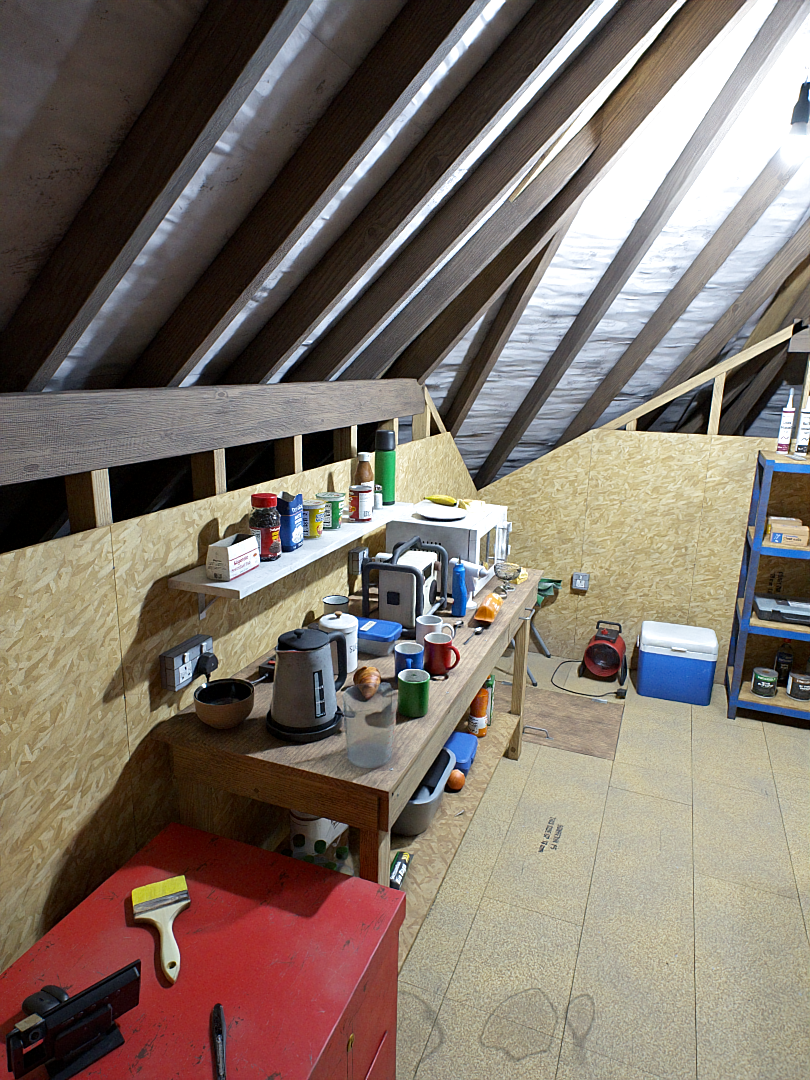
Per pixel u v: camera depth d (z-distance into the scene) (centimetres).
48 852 141.4
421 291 262.8
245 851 153.0
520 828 265.3
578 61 193.0
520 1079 174.7
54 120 102.5
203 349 166.4
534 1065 178.1
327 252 189.3
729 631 380.7
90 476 142.1
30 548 128.9
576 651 414.5
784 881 243.0
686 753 319.3
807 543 330.8
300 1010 116.9
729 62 229.6
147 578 158.5
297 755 155.0
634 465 378.8
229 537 171.8
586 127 231.2
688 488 371.7
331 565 244.6
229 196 141.9
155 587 161.3
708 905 231.1
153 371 170.0
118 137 112.7
